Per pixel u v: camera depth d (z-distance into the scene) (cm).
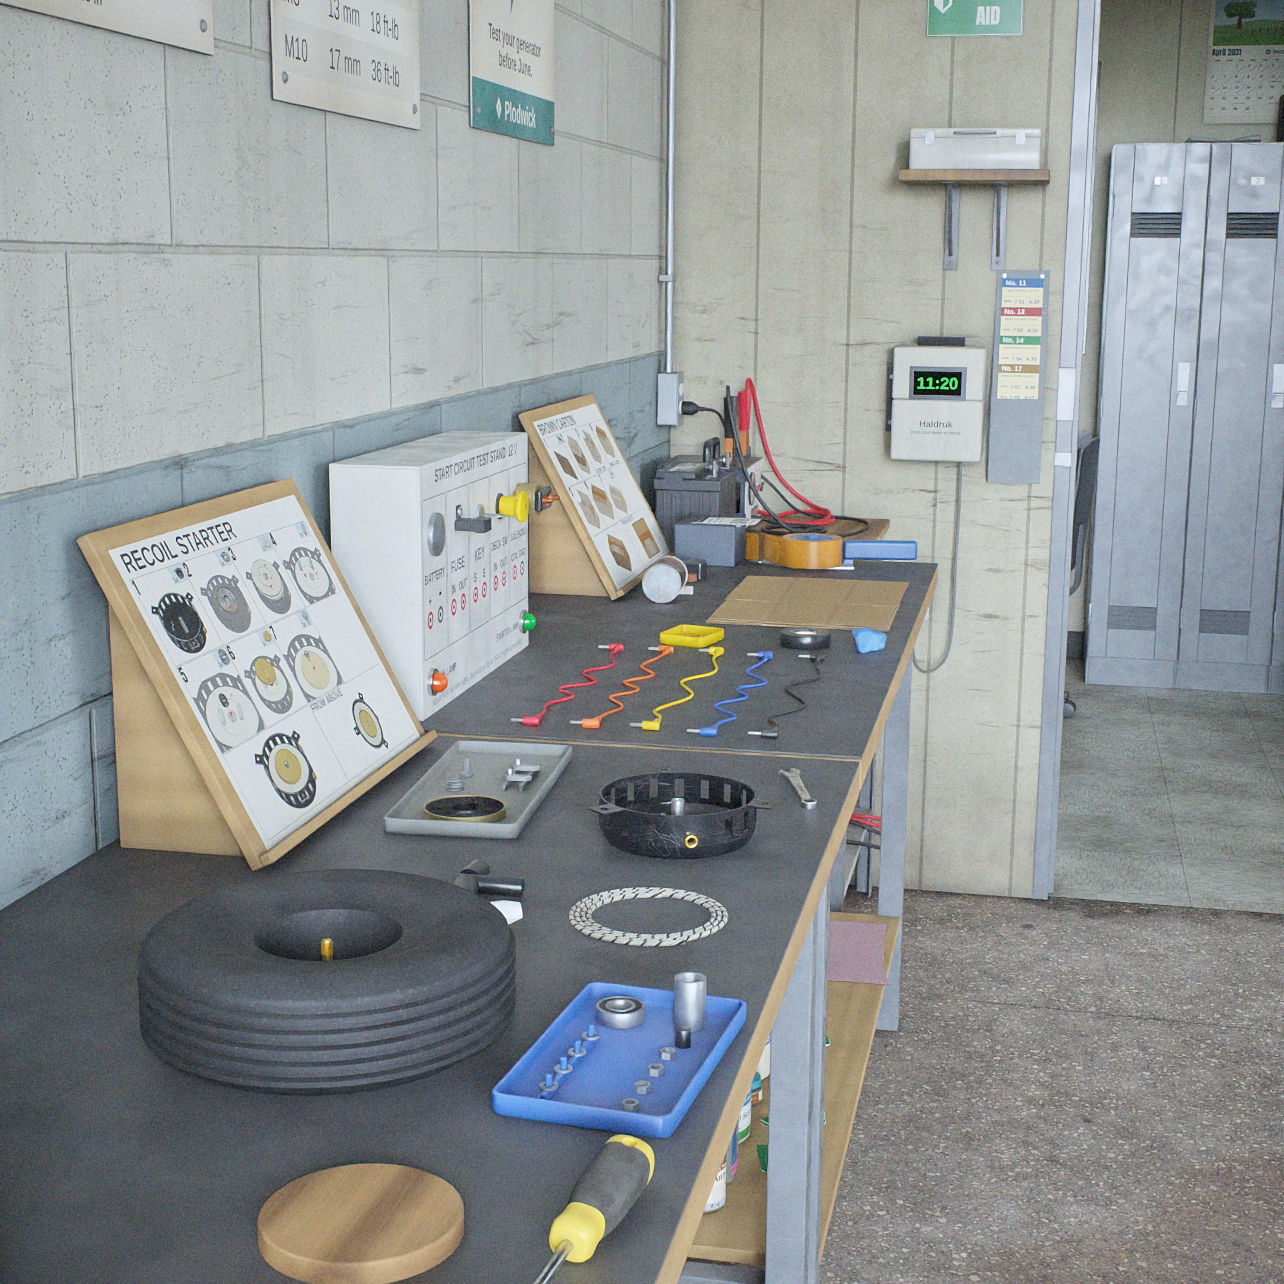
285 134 205.9
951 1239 277.5
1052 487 408.6
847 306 410.4
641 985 141.1
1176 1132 312.3
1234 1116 318.4
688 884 164.0
